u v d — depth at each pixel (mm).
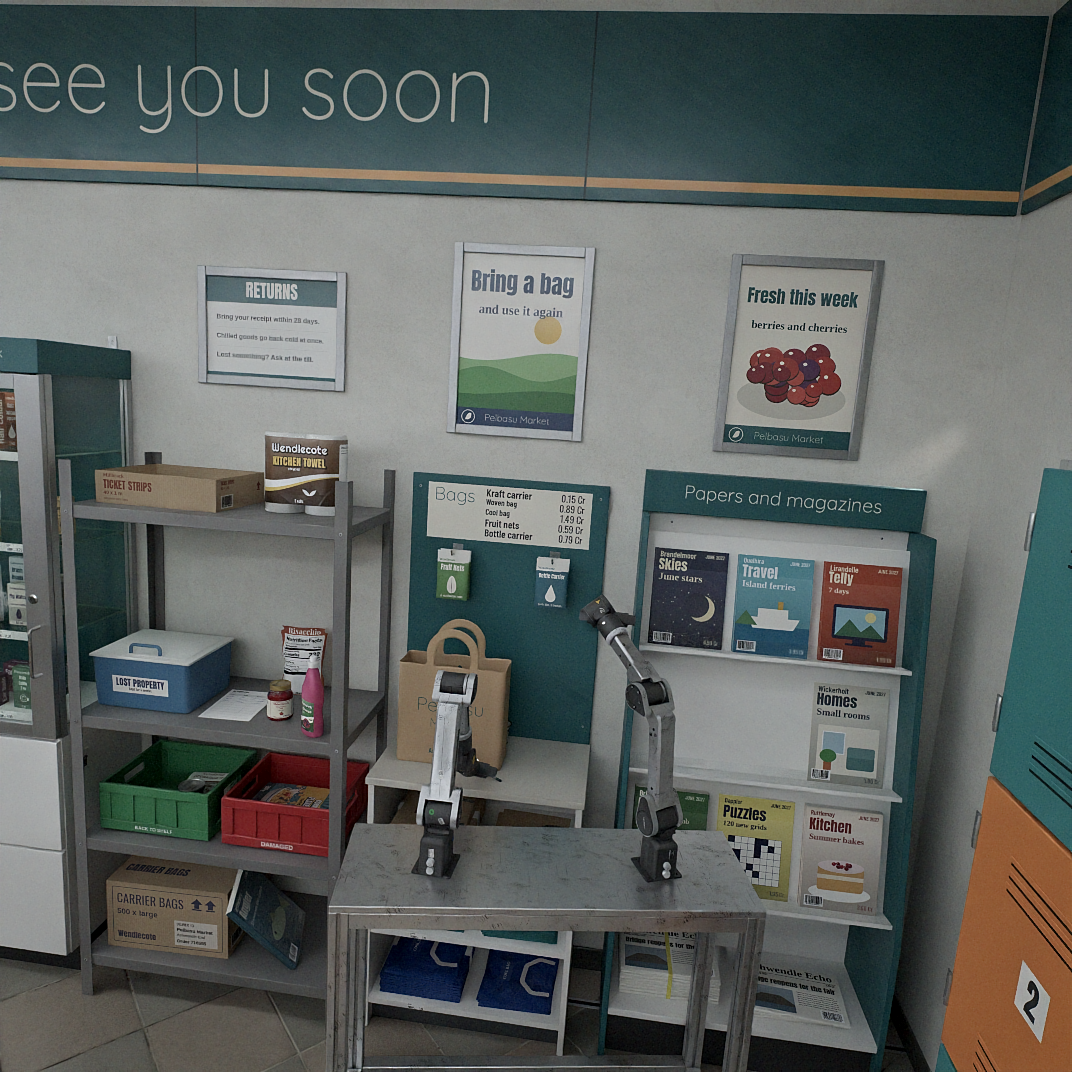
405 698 2145
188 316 2295
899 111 1970
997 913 966
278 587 2407
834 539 2171
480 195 2126
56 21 2182
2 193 2299
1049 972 849
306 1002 2288
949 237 2018
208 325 2289
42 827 2207
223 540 2403
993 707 1926
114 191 2258
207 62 2152
